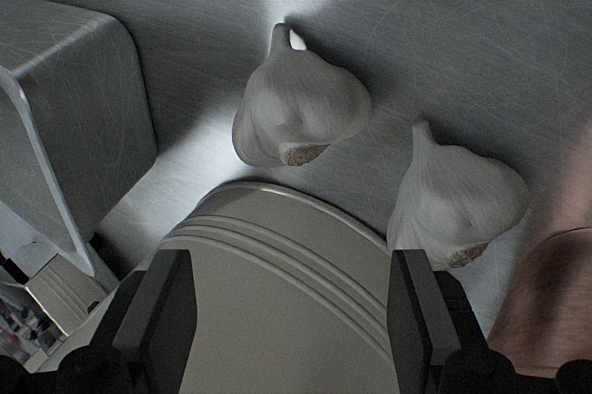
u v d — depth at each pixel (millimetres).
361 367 273
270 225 311
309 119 217
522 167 226
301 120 219
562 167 213
